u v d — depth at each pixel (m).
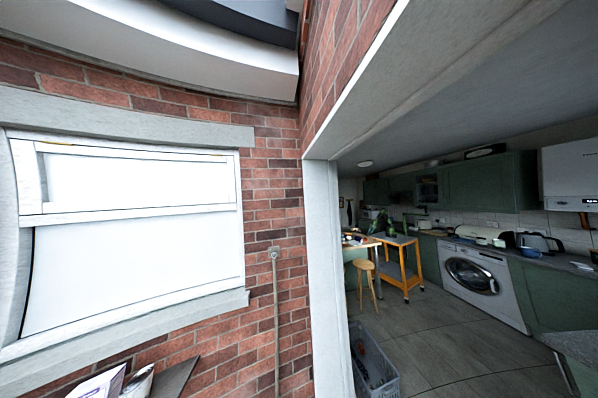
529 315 1.804
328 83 0.482
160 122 0.813
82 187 0.799
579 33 0.823
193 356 0.839
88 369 0.761
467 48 0.307
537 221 2.011
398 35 0.260
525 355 1.679
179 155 0.873
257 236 0.926
